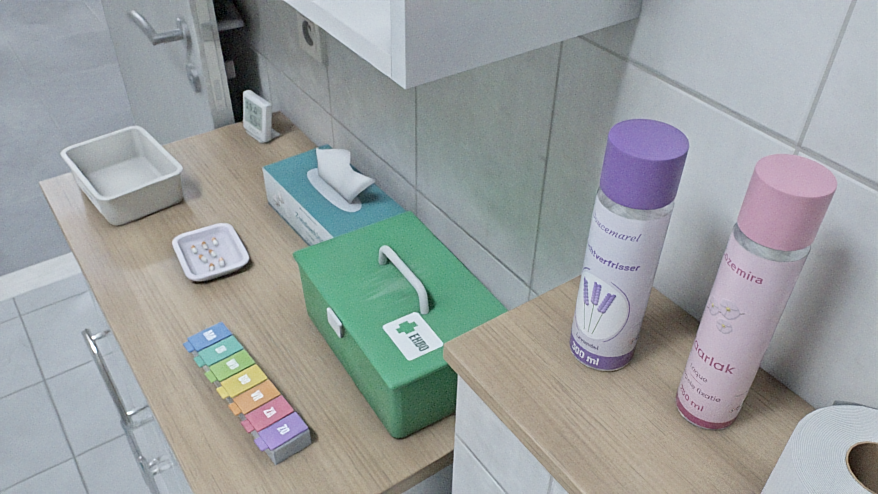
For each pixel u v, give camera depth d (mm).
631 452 574
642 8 610
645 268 563
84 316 2238
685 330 675
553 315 687
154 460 1084
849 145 506
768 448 579
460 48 521
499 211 901
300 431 816
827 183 455
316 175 1119
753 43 538
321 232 1037
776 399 616
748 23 536
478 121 868
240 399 848
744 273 493
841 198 525
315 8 584
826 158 524
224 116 1375
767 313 506
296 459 820
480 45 531
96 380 2051
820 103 513
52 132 3034
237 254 1073
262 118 1287
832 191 449
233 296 1017
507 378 629
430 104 944
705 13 562
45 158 2887
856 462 481
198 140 1320
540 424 593
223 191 1203
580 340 629
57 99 3242
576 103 717
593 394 617
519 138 814
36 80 3372
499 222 910
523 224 868
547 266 858
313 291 910
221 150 1296
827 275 557
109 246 1093
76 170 1136
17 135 3012
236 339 920
